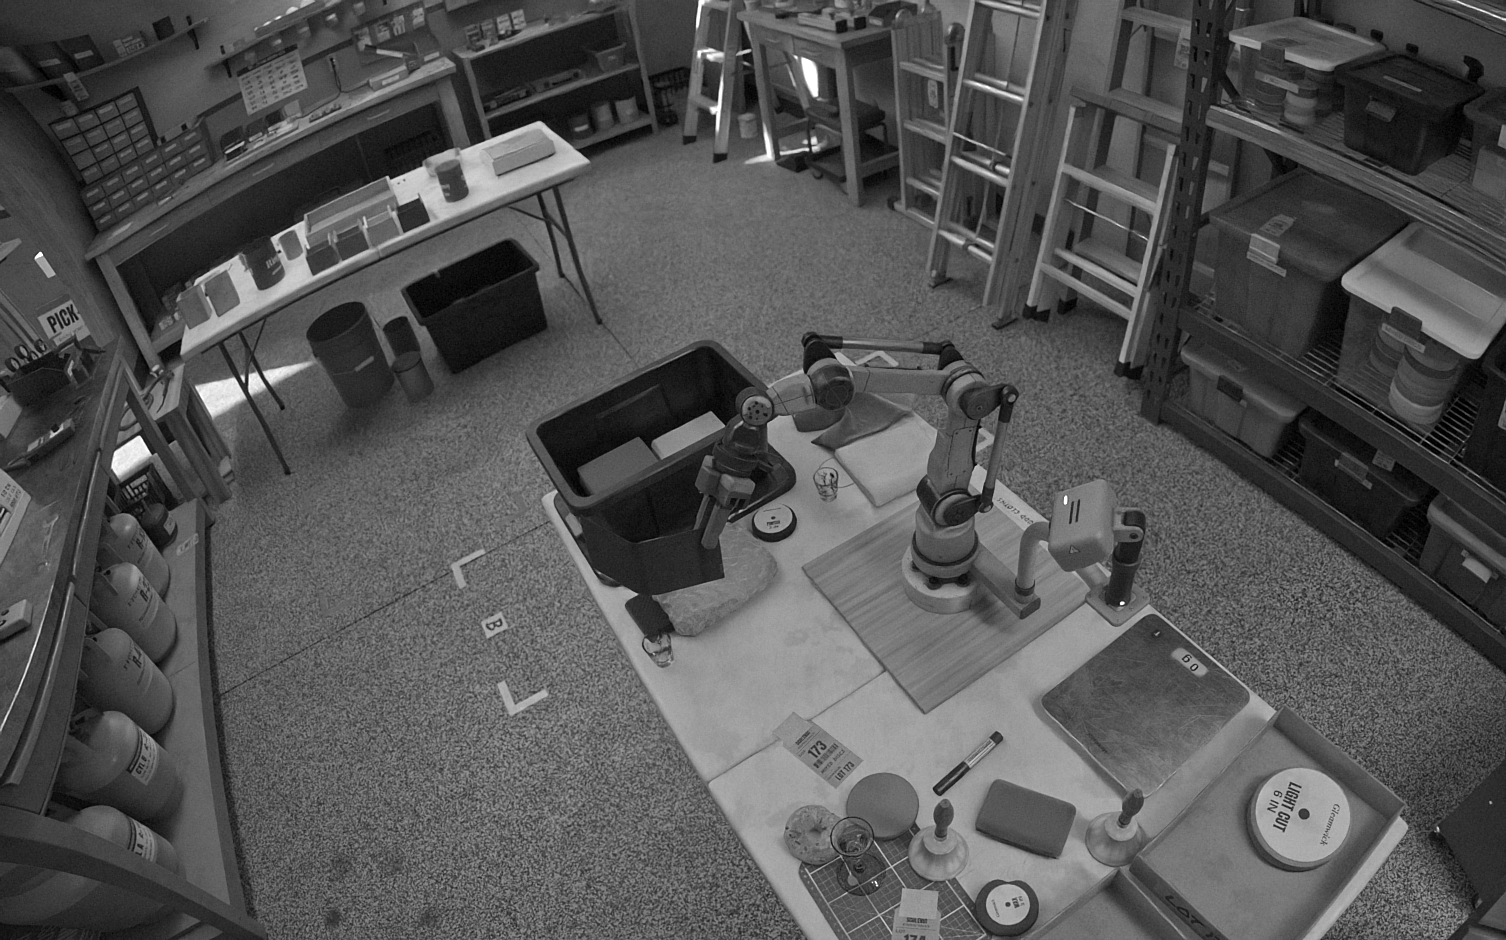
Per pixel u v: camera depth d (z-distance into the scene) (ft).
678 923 5.407
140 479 9.878
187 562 7.755
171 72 11.049
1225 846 3.280
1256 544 7.552
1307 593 7.049
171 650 6.766
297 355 11.866
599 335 11.237
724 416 5.603
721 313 11.350
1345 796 3.260
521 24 14.955
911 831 3.539
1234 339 7.491
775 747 3.929
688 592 4.525
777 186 14.299
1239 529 7.715
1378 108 5.240
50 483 5.248
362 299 12.968
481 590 7.952
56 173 10.011
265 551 8.559
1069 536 2.862
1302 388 7.013
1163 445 8.689
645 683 4.271
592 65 16.024
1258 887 3.100
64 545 4.627
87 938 4.445
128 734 4.950
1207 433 8.323
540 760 6.489
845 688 4.157
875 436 5.477
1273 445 7.790
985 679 4.119
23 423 6.122
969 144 10.124
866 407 5.720
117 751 4.782
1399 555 6.823
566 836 5.959
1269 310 7.175
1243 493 8.058
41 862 3.495
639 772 6.380
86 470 5.427
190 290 8.016
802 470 5.383
